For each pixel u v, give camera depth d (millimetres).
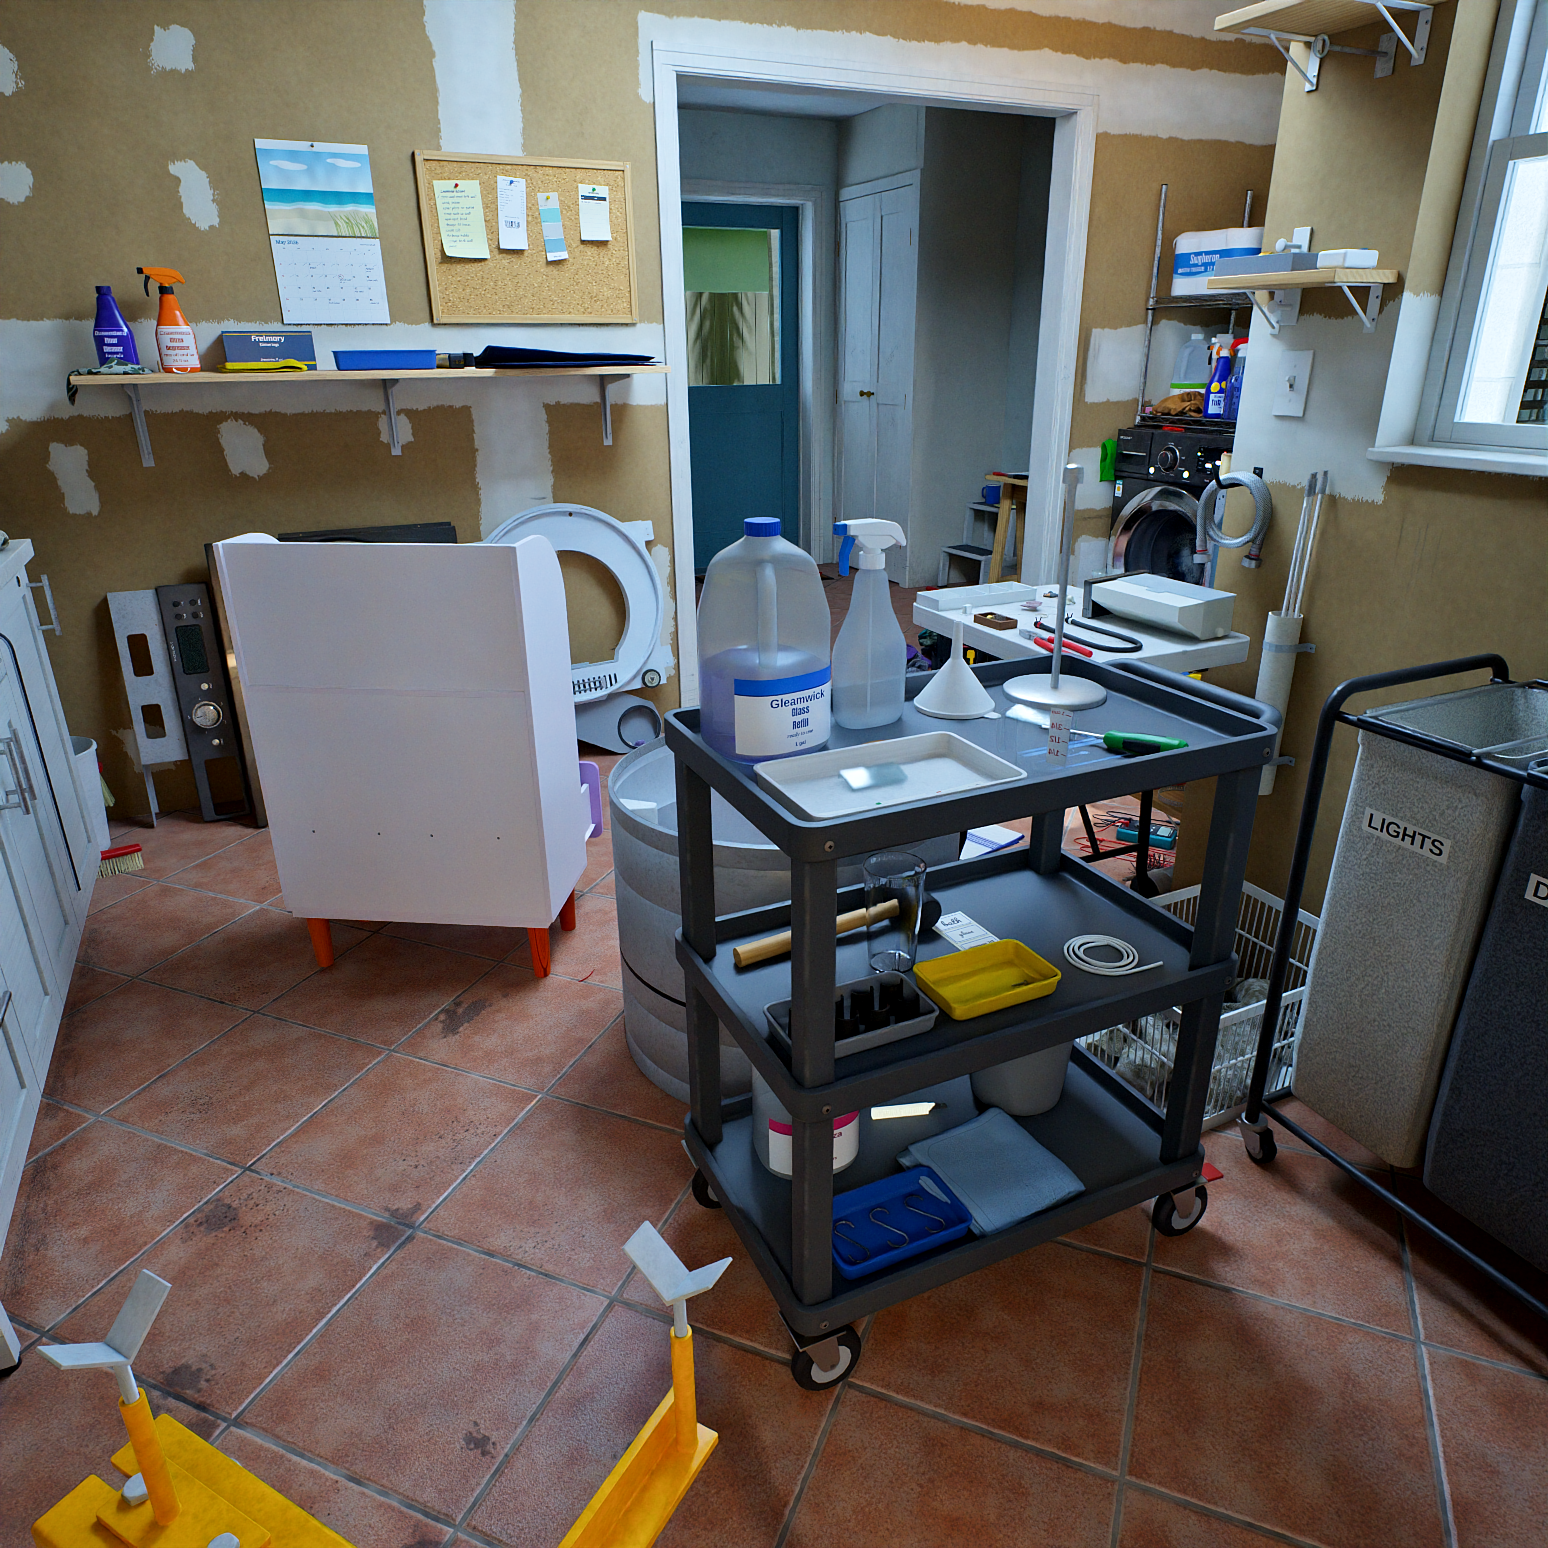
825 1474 1338
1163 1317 1549
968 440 6015
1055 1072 1708
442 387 3216
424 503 3302
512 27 2989
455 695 2143
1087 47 3721
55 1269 1648
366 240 3006
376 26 2858
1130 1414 1410
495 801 2221
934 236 5532
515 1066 2102
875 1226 1518
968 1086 1806
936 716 1519
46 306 2761
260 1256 1668
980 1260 1454
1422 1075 1561
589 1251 1671
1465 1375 1458
